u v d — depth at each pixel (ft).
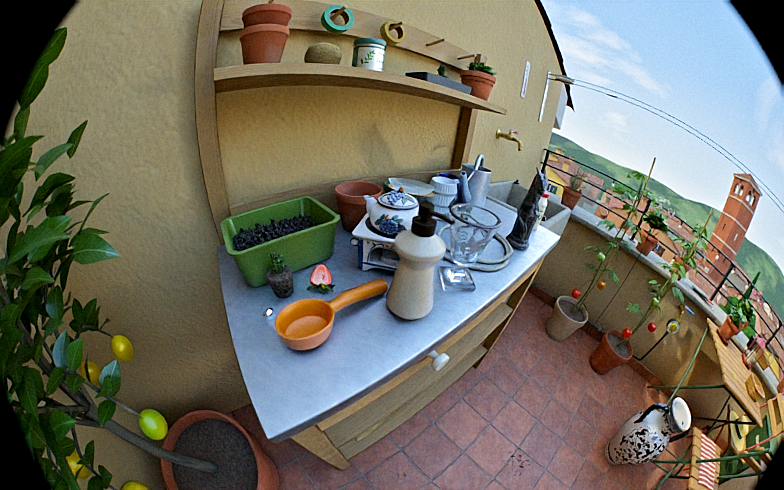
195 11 0.481
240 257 1.006
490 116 2.957
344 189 1.783
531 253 1.872
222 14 0.603
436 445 2.717
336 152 1.915
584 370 3.785
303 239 1.241
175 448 1.185
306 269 1.375
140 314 1.211
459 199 2.606
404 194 1.276
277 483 1.776
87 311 0.469
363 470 2.319
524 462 2.411
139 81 0.522
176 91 0.779
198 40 0.599
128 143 0.692
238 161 1.394
